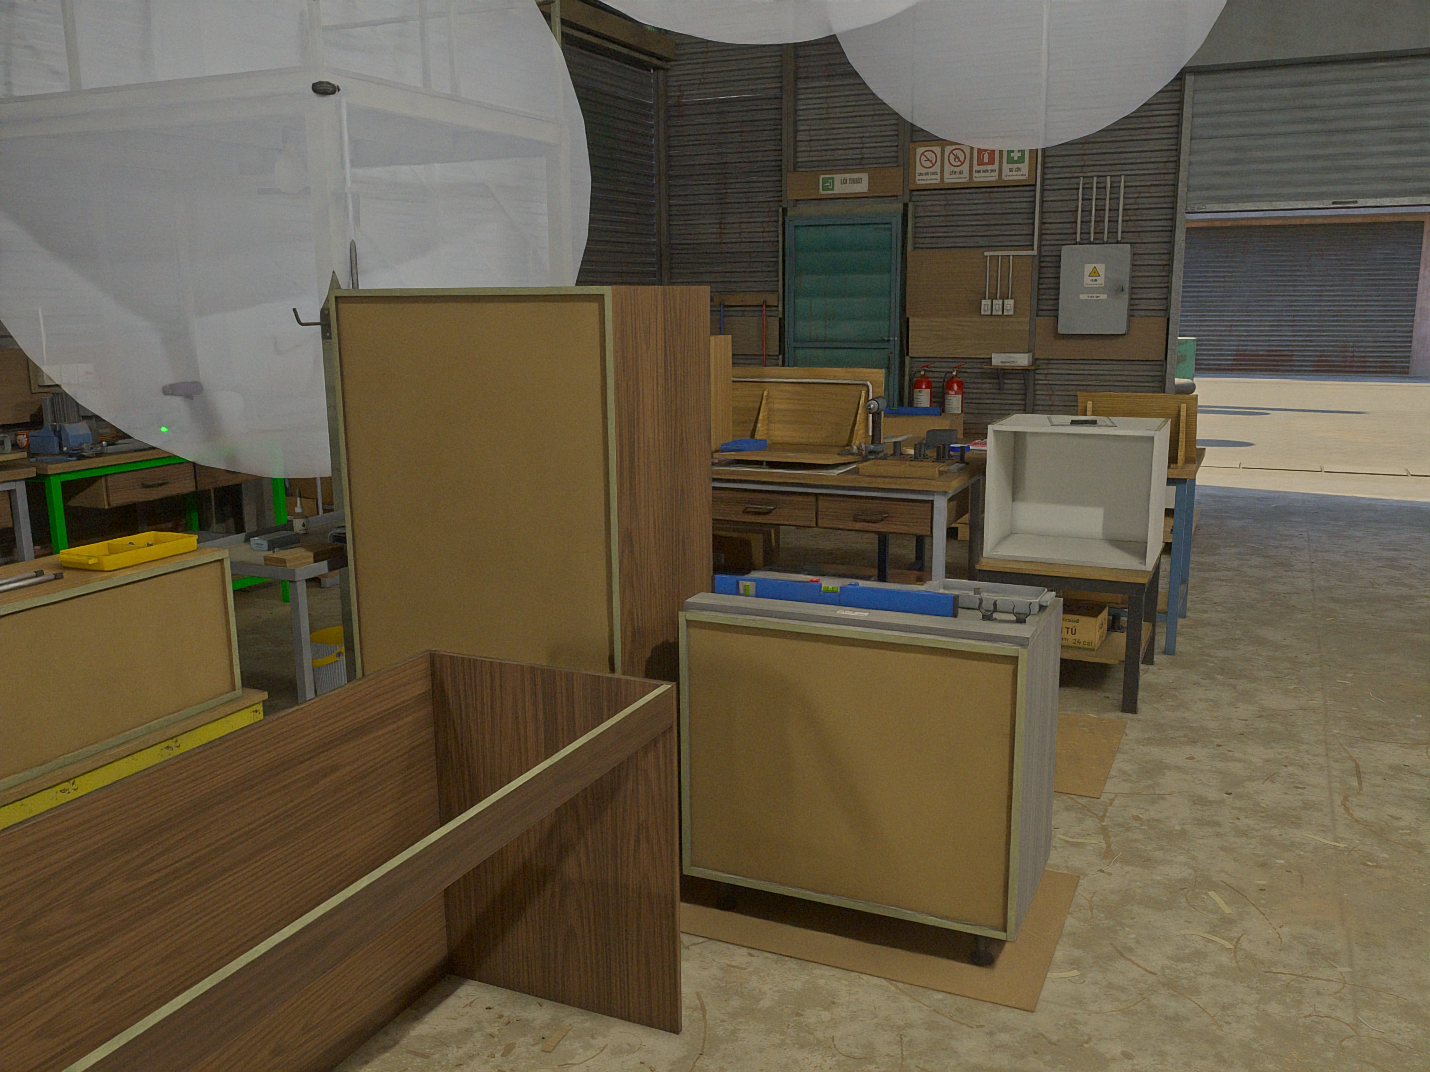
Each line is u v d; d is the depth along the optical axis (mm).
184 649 2772
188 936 2036
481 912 2653
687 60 10460
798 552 7088
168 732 2696
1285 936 2853
